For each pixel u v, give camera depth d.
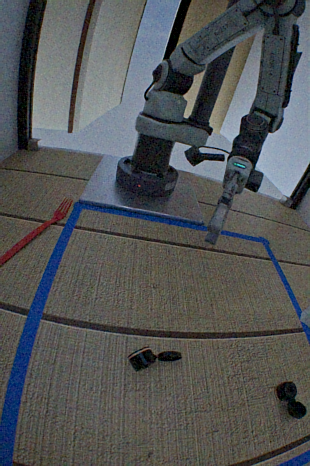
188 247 0.430
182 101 0.418
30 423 0.142
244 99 4.977
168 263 0.382
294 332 0.323
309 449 0.156
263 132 0.290
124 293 0.311
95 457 0.136
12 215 0.364
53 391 0.179
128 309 0.292
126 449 0.151
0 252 0.294
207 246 0.449
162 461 0.146
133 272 0.346
